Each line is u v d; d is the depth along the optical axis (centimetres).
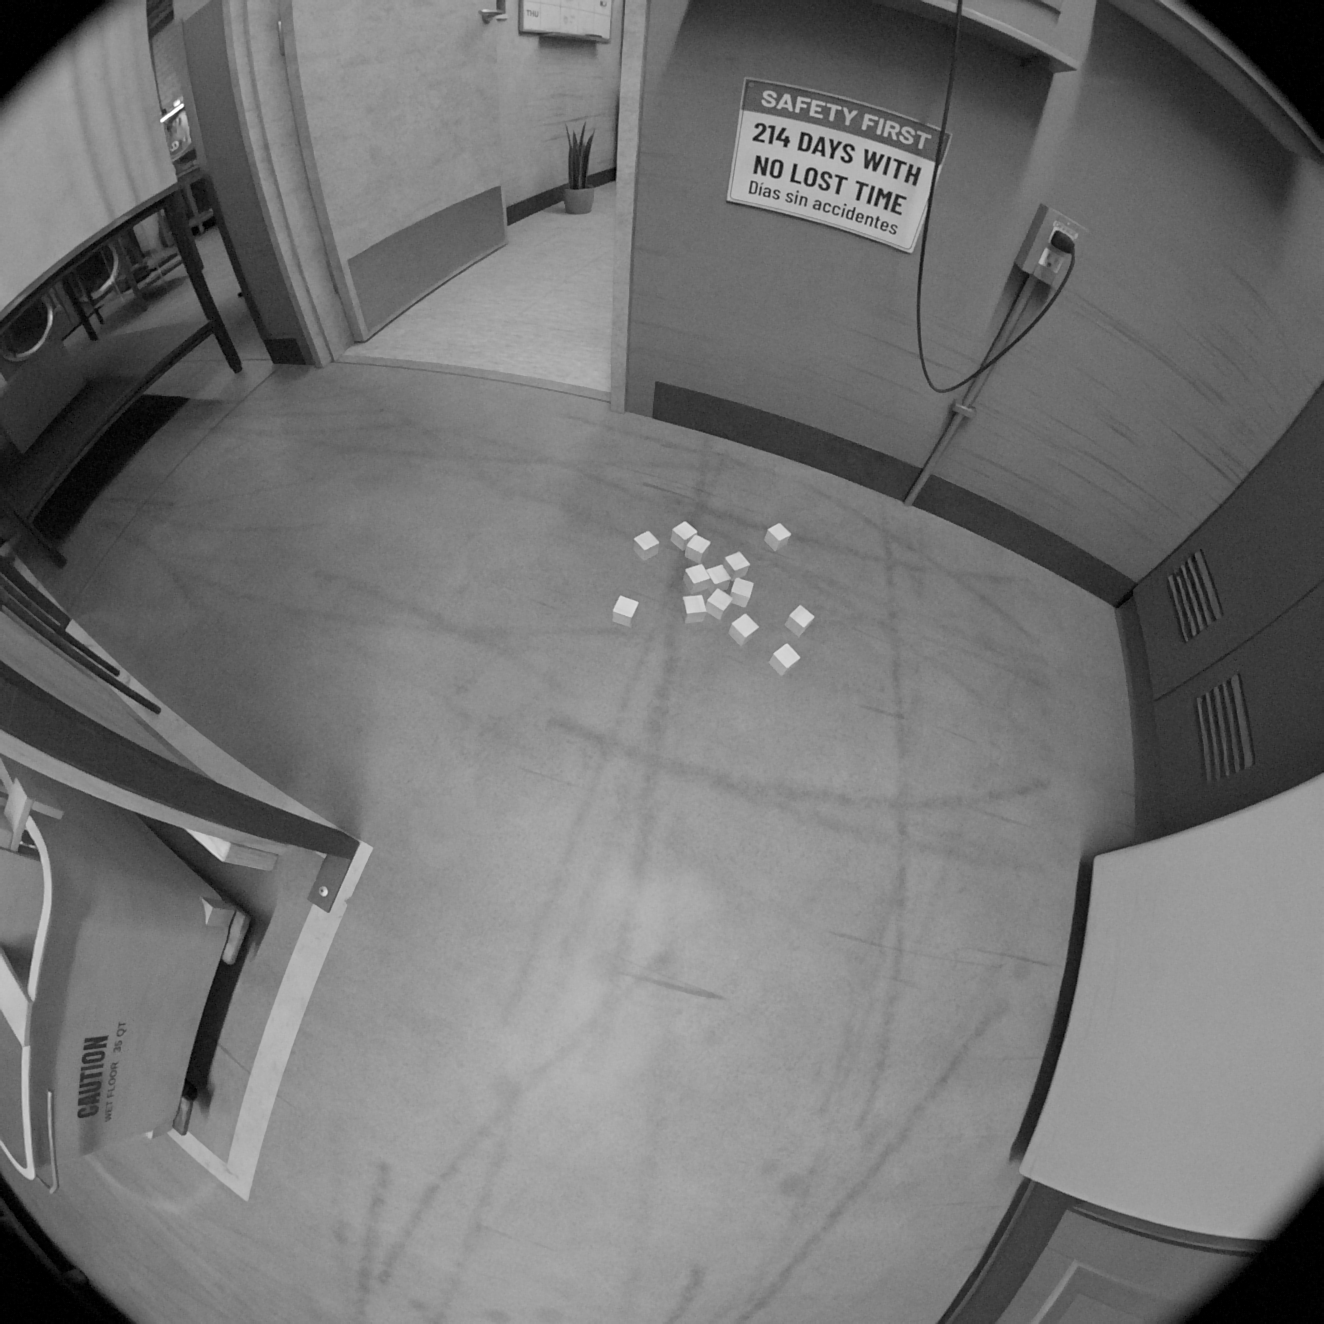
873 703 76.1
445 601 80.1
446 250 130.2
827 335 74.2
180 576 80.0
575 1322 29.1
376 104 67.3
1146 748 70.3
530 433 100.0
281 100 46.6
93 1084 18.4
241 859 38.5
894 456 89.8
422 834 63.3
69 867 23.5
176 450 99.4
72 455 71.6
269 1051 45.8
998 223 44.5
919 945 59.2
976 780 70.8
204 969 41.0
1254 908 25.6
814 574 86.9
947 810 68.5
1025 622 86.1
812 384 83.8
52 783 32.5
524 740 70.4
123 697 66.9
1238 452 45.9
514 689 73.8
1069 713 77.3
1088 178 30.1
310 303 97.6
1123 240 34.5
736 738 72.4
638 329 85.8
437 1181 40.6
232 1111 39.3
